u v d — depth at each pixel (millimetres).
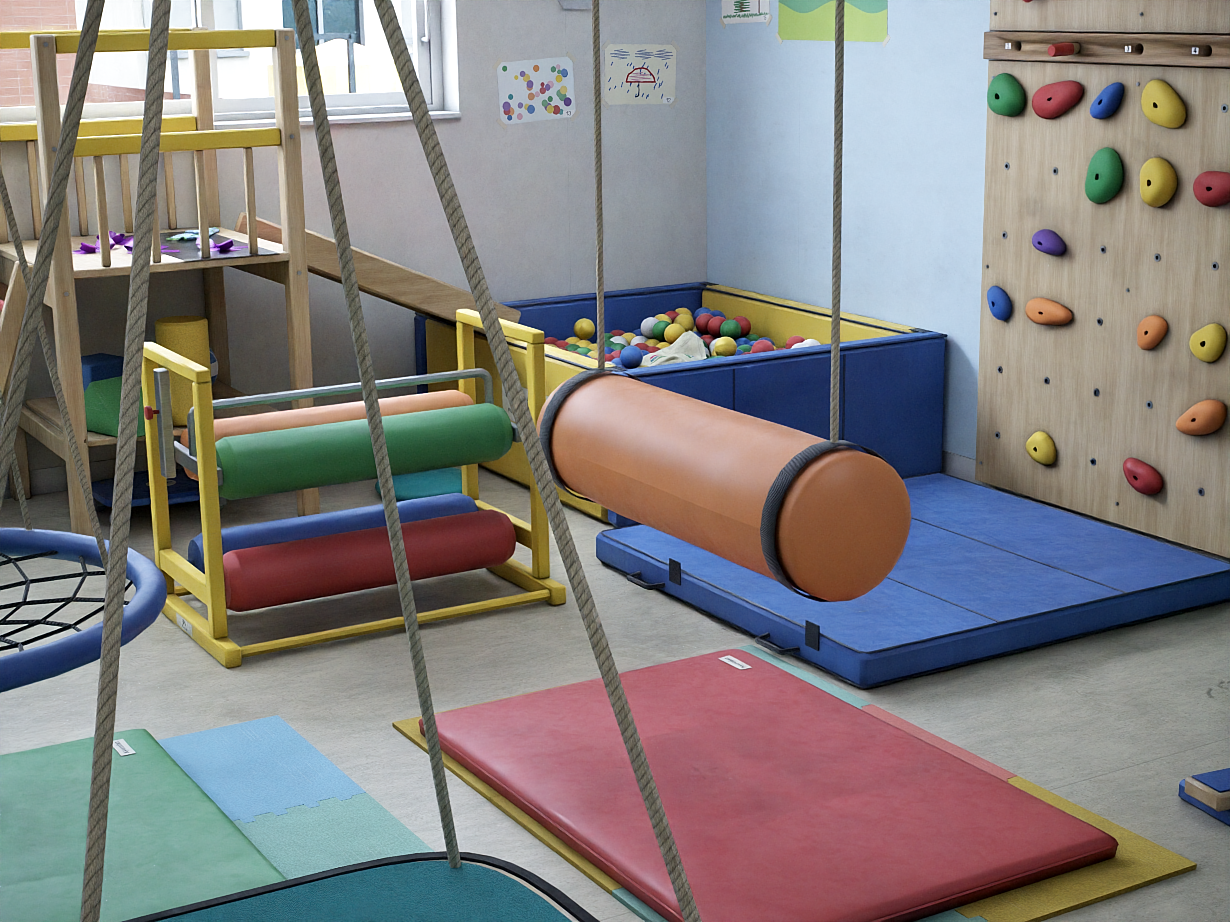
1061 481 5487
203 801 3530
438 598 4882
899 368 5842
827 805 3463
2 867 3264
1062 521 5179
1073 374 5385
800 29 6385
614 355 6313
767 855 3265
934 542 5000
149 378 4648
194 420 4527
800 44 6398
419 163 6411
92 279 5929
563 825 3434
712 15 6826
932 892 3141
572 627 4644
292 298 5432
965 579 4683
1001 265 5583
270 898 2102
